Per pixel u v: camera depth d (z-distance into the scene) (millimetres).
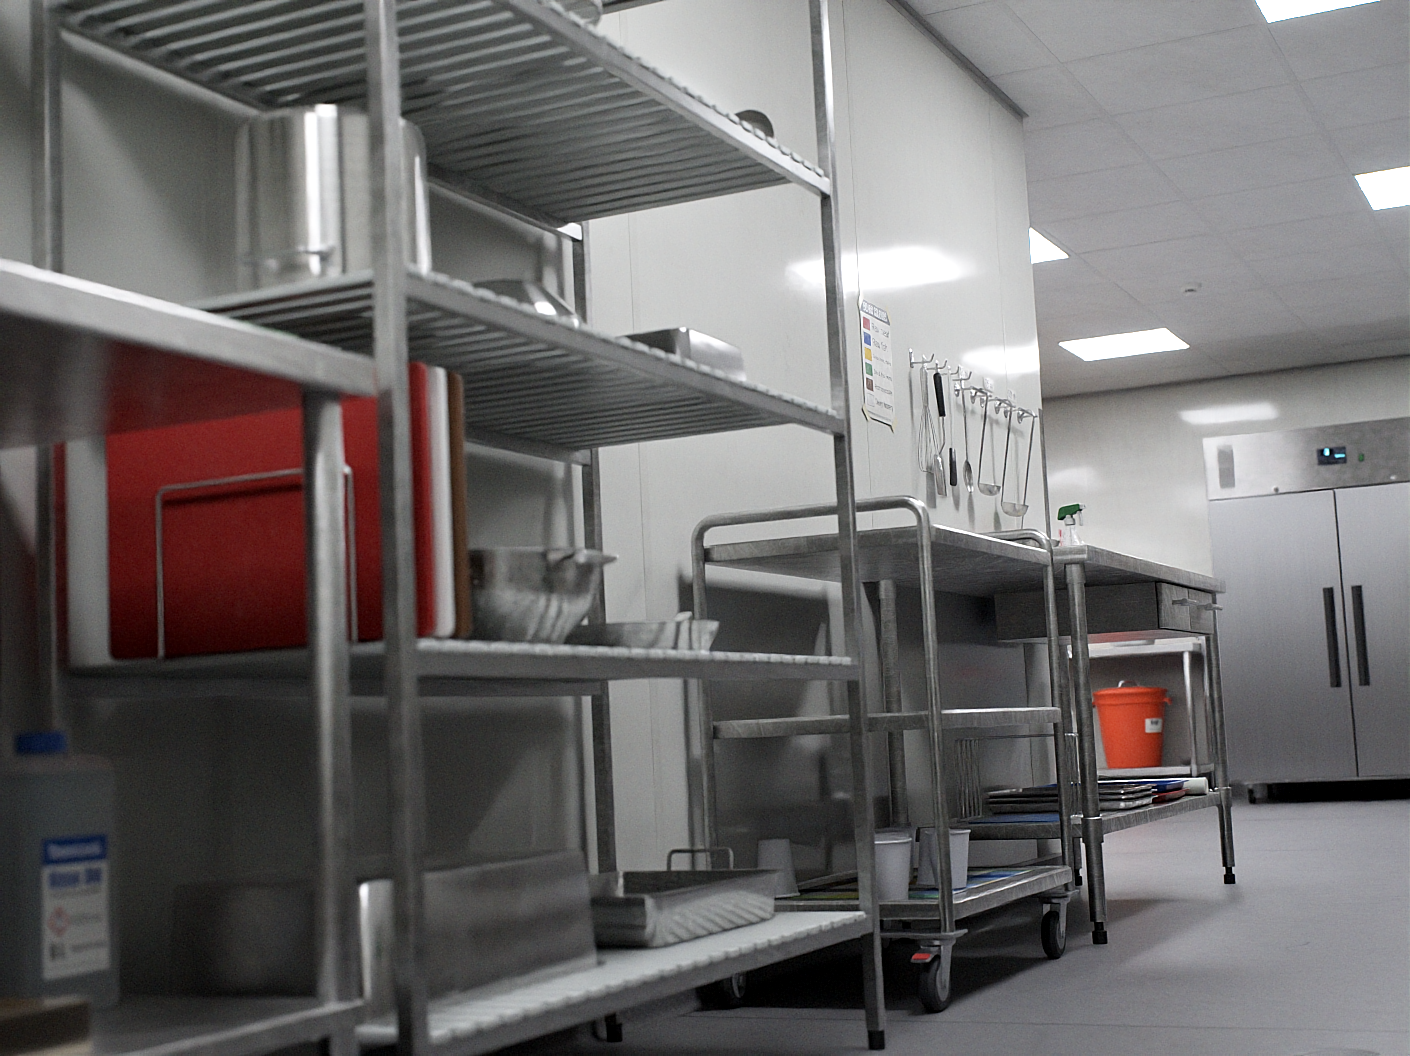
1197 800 5422
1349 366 11101
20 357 1665
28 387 1797
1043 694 5931
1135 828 8722
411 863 1950
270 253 2186
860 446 4698
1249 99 6248
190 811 2438
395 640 1975
